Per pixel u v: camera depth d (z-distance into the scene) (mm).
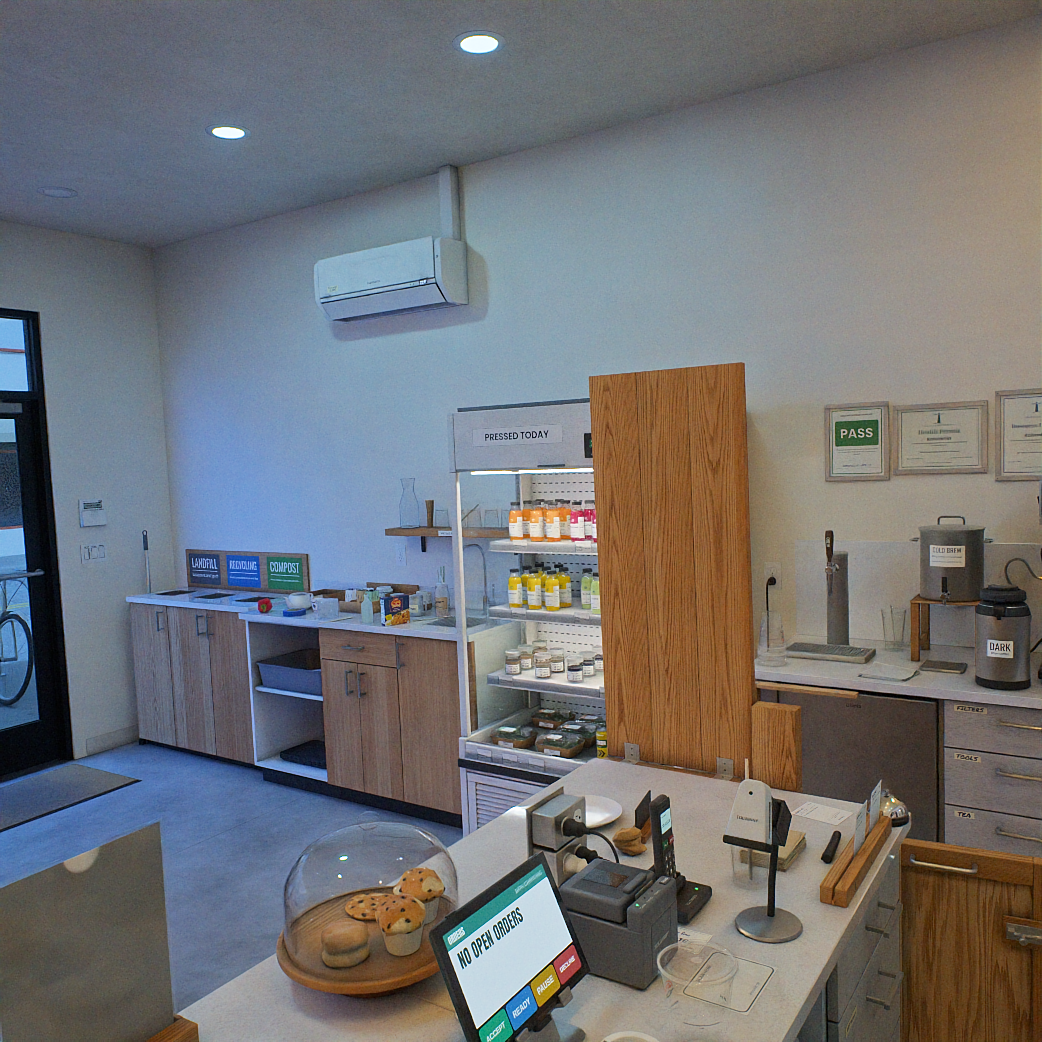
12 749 5108
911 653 3120
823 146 3438
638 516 2149
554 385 4183
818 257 3484
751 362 3664
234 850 3983
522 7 2837
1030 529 3168
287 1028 1223
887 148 3316
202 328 5519
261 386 5274
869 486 3453
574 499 4003
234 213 5011
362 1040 1192
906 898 1977
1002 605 2690
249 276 5249
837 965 1463
